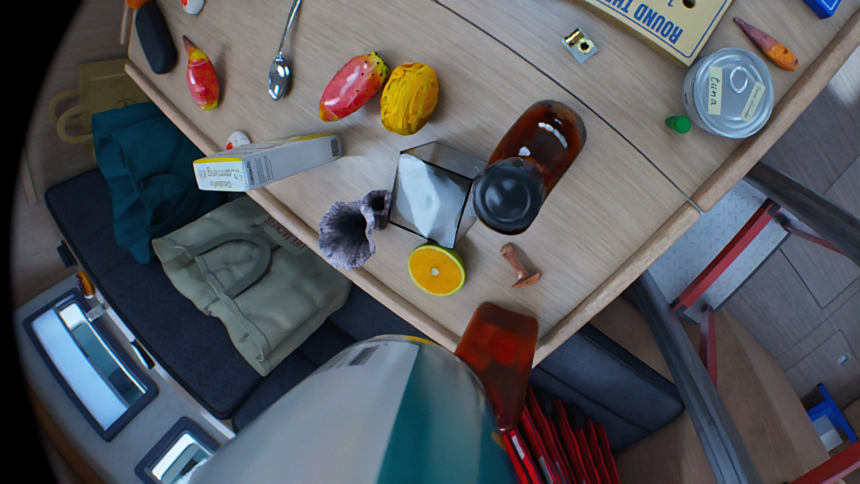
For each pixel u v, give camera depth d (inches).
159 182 18.63
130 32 11.18
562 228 14.42
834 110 29.44
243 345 22.98
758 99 9.23
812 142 32.21
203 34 11.49
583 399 34.36
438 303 17.67
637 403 33.50
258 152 9.29
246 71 12.55
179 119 13.82
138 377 25.07
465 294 17.05
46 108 11.43
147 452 21.55
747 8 8.67
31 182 12.55
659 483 30.66
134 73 12.29
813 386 51.07
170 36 11.50
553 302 16.40
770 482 20.46
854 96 27.70
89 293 19.52
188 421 27.44
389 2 10.58
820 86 8.69
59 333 17.98
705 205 11.96
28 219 13.45
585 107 11.81
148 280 22.51
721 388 32.40
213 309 22.99
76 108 13.64
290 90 12.91
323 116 11.40
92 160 20.86
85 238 17.99
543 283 15.95
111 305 19.04
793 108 9.40
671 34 9.17
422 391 2.27
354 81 10.71
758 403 26.91
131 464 19.08
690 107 10.39
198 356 23.09
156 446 22.34
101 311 20.48
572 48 10.74
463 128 12.94
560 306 16.45
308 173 15.06
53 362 15.89
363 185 14.92
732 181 11.29
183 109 14.05
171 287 24.32
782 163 34.53
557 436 32.26
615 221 13.86
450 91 12.24
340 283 28.48
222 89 13.17
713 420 17.43
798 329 45.55
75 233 17.12
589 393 33.73
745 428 26.41
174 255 20.11
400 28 11.12
